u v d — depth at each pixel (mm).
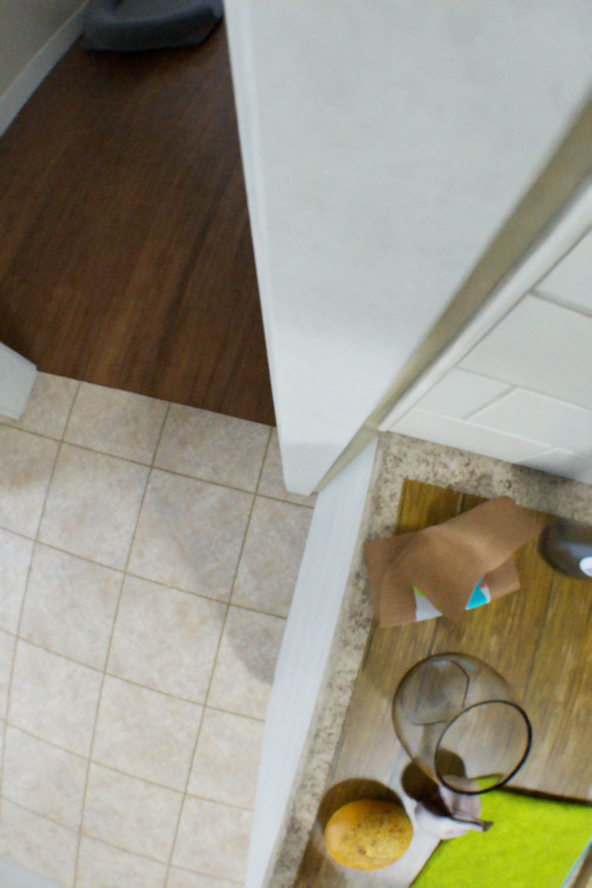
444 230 102
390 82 64
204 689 1158
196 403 1299
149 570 1215
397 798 300
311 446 458
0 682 1141
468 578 325
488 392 217
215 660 1174
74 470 1262
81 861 1030
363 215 105
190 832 1069
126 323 1344
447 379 217
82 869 1023
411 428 325
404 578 316
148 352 1326
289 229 119
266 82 70
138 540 1229
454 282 123
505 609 328
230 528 1238
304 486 958
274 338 203
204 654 1176
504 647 323
